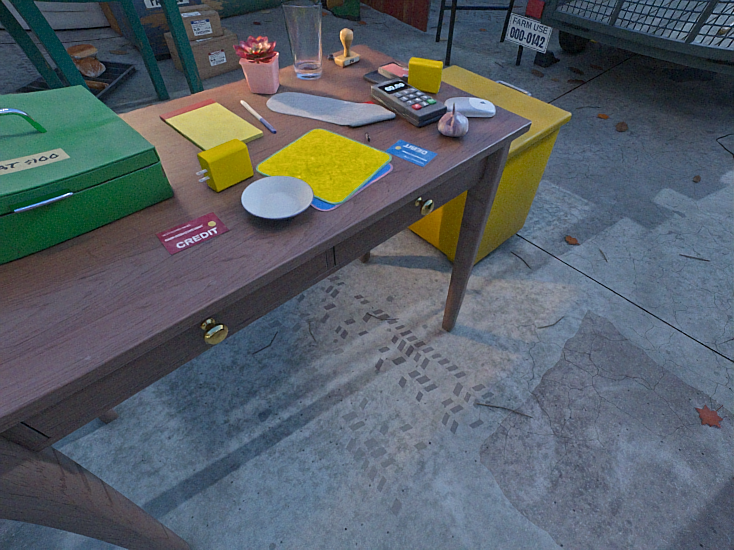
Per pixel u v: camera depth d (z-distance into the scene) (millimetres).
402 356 1363
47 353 477
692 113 2595
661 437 1221
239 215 648
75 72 1690
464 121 808
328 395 1263
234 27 3304
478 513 1067
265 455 1142
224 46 2662
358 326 1438
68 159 576
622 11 2450
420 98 880
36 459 522
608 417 1254
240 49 886
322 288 1549
